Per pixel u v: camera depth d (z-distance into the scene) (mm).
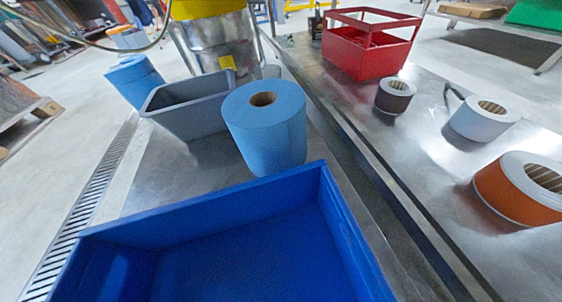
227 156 505
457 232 318
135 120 1030
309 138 533
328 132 821
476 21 1305
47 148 904
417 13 2727
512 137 475
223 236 339
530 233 303
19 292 436
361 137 540
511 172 306
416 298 258
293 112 312
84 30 3208
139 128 964
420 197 376
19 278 460
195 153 523
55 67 2207
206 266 302
